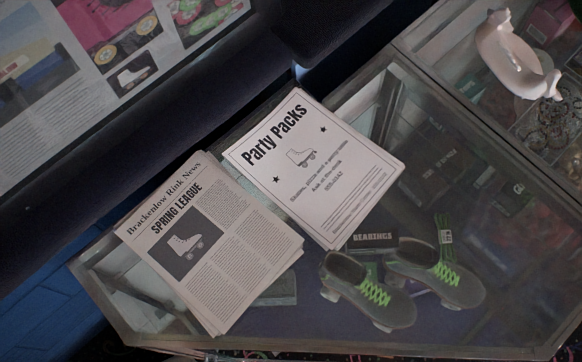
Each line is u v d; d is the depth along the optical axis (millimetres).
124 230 973
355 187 1009
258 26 1036
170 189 1004
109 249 1021
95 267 1051
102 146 949
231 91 1024
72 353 1818
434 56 1426
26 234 921
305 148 1041
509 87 1088
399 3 1302
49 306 1446
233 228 973
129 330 931
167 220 980
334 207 995
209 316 915
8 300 1267
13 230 924
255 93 1071
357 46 1302
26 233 921
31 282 1287
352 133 1052
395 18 1352
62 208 937
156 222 979
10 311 1311
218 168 1018
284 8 1078
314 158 1032
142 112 965
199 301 925
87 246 989
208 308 921
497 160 1081
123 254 1101
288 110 1074
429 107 1267
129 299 1845
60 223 931
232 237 967
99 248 994
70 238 961
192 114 1004
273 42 1060
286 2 1083
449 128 1261
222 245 961
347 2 1081
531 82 1066
